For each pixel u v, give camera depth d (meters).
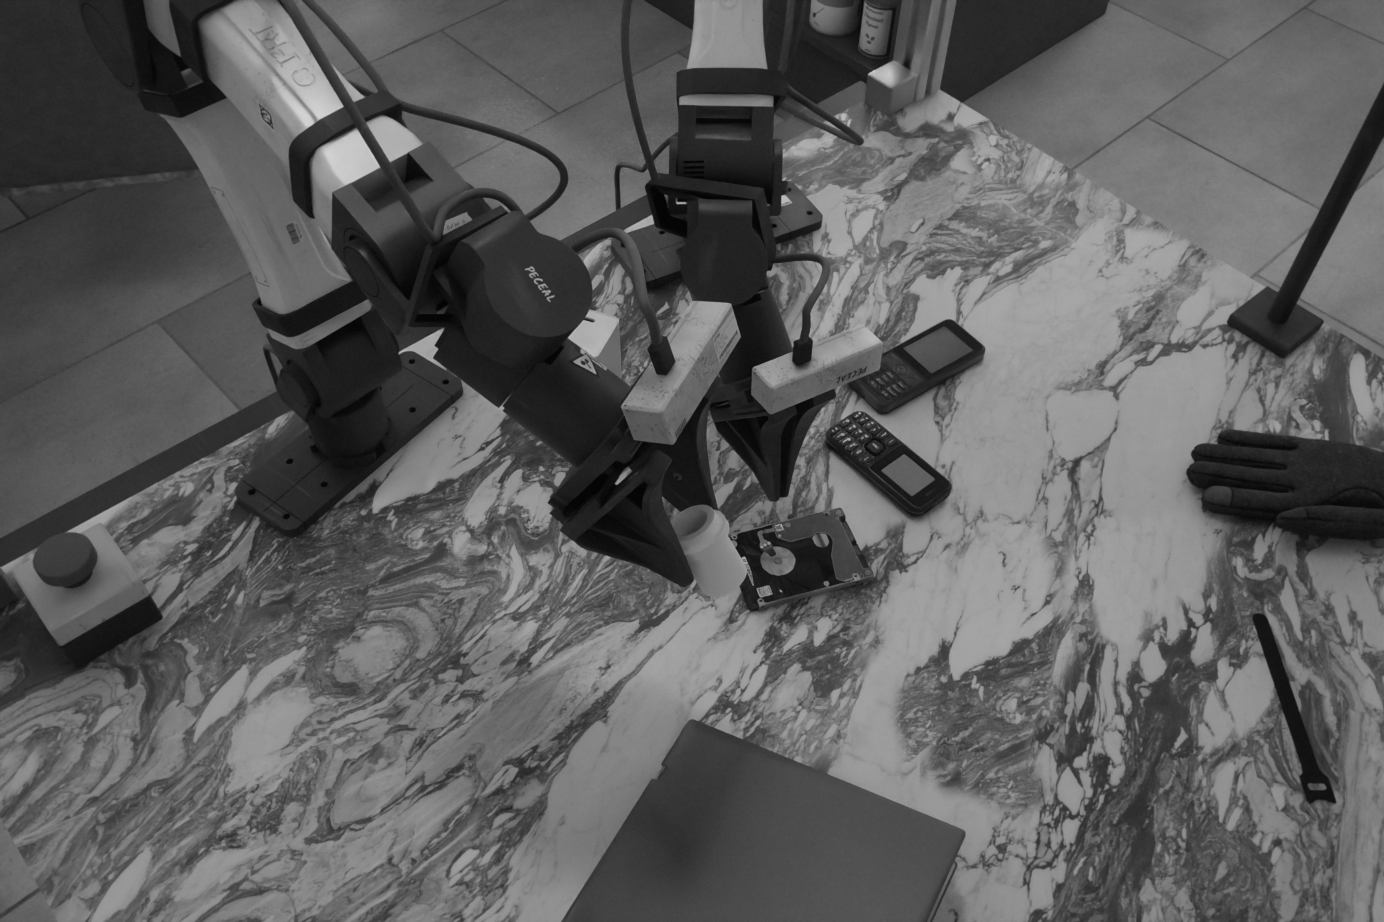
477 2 2.808
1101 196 1.270
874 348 0.851
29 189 1.954
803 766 0.839
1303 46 2.726
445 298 0.682
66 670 0.923
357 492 1.028
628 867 0.808
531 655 0.934
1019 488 1.036
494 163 2.453
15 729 0.893
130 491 1.031
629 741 0.891
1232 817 0.859
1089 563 0.990
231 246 2.297
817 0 2.418
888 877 0.776
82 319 2.176
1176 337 1.146
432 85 2.612
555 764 0.880
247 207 0.858
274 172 0.860
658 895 0.791
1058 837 0.850
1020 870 0.835
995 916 0.816
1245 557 0.995
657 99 2.587
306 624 0.949
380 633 0.945
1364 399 1.101
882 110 1.350
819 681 0.922
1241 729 0.901
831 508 1.022
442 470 1.043
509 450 1.057
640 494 0.721
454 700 0.910
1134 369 1.121
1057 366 1.123
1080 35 2.746
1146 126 2.544
